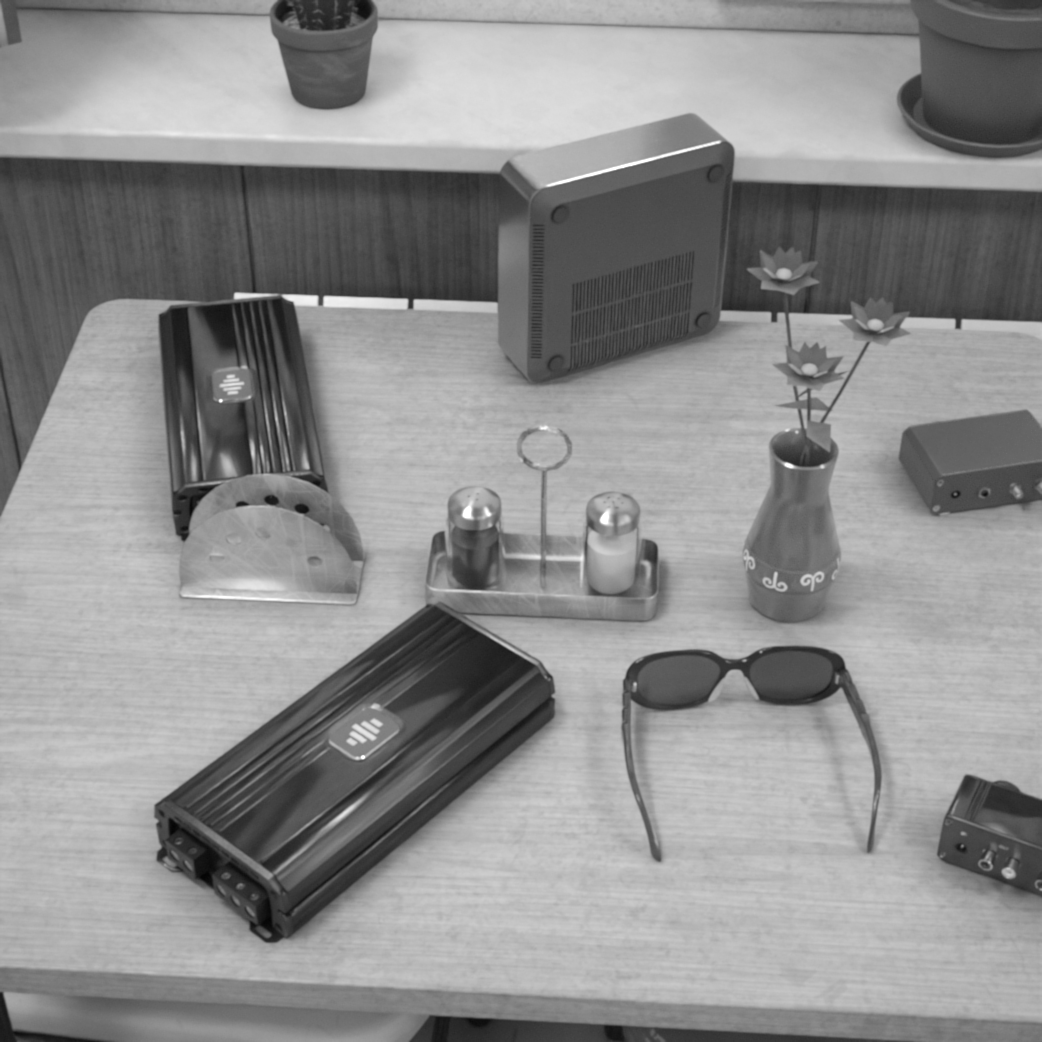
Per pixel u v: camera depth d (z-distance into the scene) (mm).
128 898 1181
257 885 1156
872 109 1681
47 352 1909
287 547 1368
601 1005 1129
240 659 1342
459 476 1499
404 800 1195
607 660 1342
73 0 1821
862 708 1263
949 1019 1117
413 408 1567
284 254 1824
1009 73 1570
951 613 1379
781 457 1332
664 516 1462
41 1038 1475
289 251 1821
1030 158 1616
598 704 1309
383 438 1536
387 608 1382
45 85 1712
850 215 1761
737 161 1629
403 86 1712
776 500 1323
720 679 1295
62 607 1383
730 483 1493
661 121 1556
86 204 1804
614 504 1346
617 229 1526
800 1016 1124
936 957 1148
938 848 1199
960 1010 1119
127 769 1262
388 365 1613
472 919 1169
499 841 1216
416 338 1643
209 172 1775
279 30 1636
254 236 1814
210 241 1820
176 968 1141
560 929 1163
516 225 1513
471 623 1304
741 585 1402
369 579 1406
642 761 1269
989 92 1585
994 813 1181
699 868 1199
